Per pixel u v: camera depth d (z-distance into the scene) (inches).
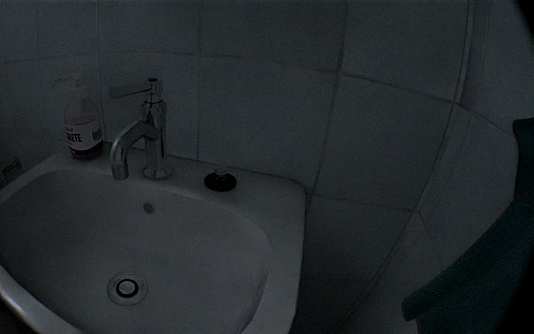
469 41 8.83
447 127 11.42
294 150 15.38
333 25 11.69
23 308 6.36
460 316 4.75
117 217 16.64
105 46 16.20
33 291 10.95
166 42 14.89
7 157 27.73
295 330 23.94
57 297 11.78
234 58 14.19
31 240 13.51
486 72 7.69
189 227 14.92
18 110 22.57
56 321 6.38
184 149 17.73
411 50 10.65
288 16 12.25
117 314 11.88
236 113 15.53
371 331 14.60
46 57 18.35
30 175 14.28
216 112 15.89
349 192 15.32
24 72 19.96
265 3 12.29
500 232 4.03
